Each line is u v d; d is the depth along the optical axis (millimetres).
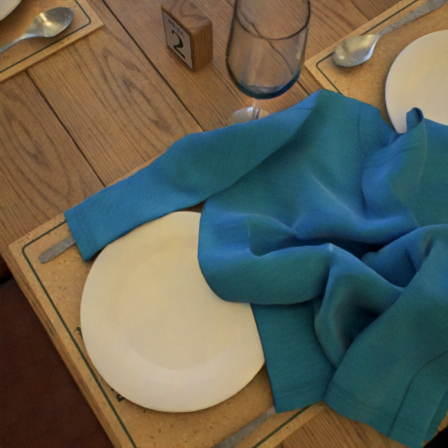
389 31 585
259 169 525
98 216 493
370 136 535
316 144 522
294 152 528
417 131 491
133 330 460
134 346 455
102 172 526
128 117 547
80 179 522
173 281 475
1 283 799
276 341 446
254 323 458
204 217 481
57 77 562
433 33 561
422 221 504
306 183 494
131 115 548
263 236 467
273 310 454
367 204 498
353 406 423
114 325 458
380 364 425
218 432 442
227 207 502
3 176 522
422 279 408
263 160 507
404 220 460
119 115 548
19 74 562
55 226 501
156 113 550
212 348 456
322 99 546
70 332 468
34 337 741
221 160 503
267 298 435
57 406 711
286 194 505
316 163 513
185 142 511
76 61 569
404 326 417
